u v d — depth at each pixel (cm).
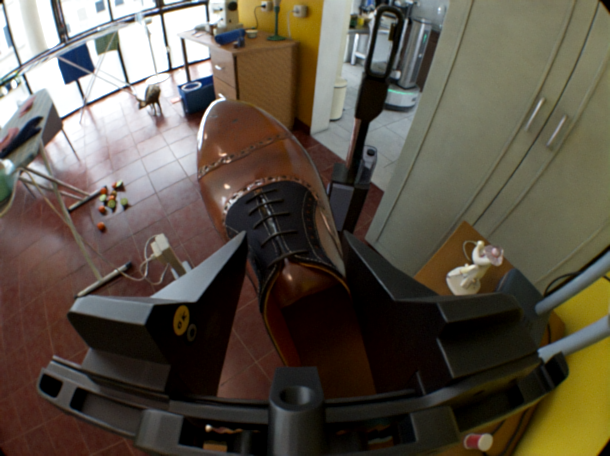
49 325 95.7
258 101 168.9
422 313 5.8
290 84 175.1
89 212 146.0
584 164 38.5
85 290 110.1
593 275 24.3
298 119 208.4
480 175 68.7
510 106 50.4
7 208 38.9
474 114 60.7
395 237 116.7
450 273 48.3
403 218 106.8
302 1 132.8
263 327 113.7
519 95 46.6
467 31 47.9
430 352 5.3
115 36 199.2
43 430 59.1
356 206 91.6
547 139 45.5
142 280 121.6
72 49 164.6
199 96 214.8
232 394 93.8
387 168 188.2
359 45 318.9
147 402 5.1
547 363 5.1
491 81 51.1
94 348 5.4
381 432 5.9
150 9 222.2
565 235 50.2
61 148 193.6
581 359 27.9
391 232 117.4
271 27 169.7
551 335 39.5
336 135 209.9
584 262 46.1
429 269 49.9
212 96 224.1
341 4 129.6
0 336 80.1
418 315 6.0
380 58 306.5
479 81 54.0
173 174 171.2
